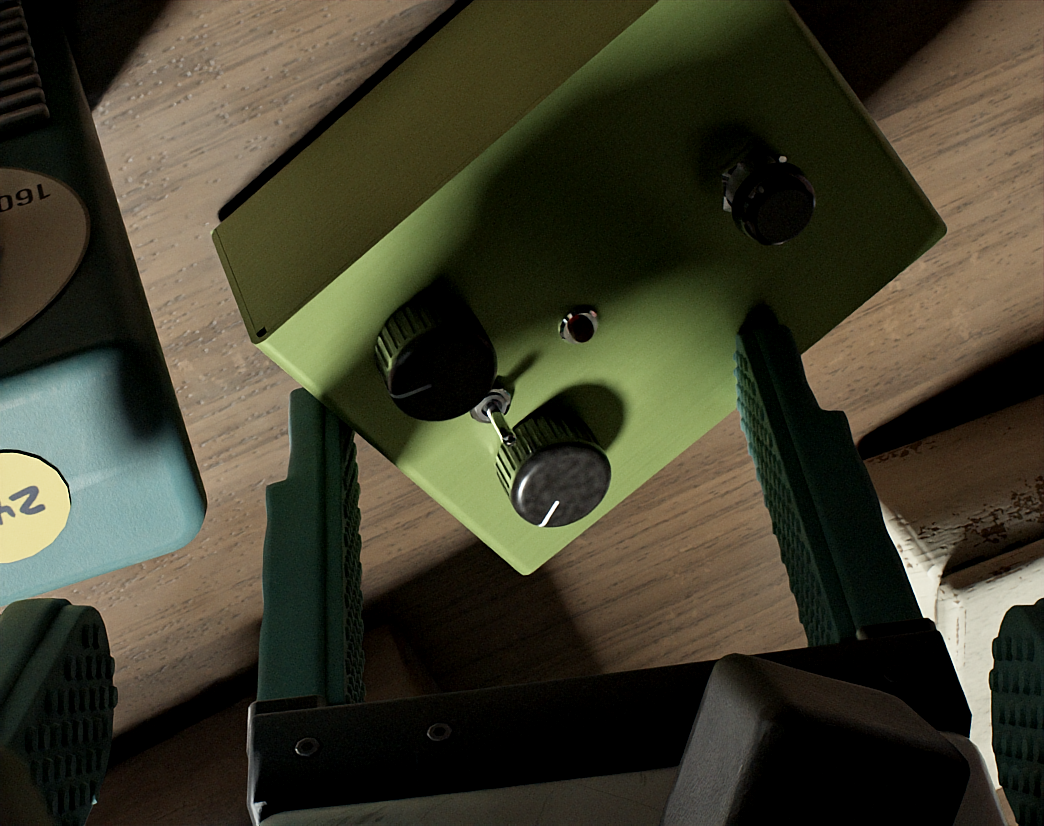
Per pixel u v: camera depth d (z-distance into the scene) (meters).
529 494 0.359
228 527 0.429
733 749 0.178
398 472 0.432
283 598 0.318
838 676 0.267
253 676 0.458
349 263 0.335
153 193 0.374
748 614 0.492
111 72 0.356
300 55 0.364
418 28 0.368
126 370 0.231
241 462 0.419
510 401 0.359
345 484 0.346
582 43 0.327
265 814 0.267
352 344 0.344
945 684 0.261
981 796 0.243
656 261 0.351
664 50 0.325
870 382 0.454
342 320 0.341
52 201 0.262
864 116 0.344
